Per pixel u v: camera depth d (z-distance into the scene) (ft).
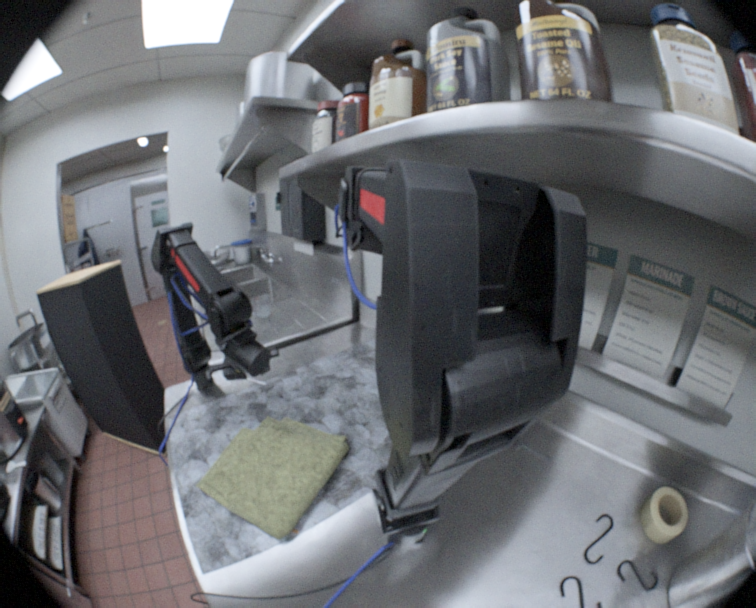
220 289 1.240
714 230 0.535
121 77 1.816
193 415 1.520
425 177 0.213
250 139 3.086
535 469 1.252
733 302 0.490
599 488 0.988
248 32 2.724
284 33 3.148
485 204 0.280
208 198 5.711
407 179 0.207
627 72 0.567
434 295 0.232
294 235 3.464
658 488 0.775
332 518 1.021
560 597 0.461
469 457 0.371
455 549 0.857
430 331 0.238
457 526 0.981
